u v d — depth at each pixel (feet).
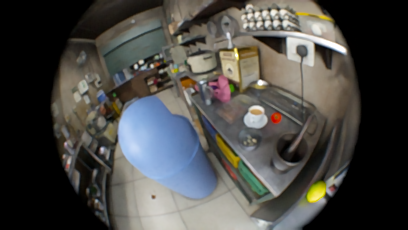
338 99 0.810
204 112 2.379
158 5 8.050
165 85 12.495
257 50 2.332
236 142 1.567
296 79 1.770
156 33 10.351
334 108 0.950
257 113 1.681
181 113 7.345
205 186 2.395
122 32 8.153
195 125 6.057
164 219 2.048
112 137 5.707
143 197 2.815
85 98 4.994
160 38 10.875
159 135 1.276
